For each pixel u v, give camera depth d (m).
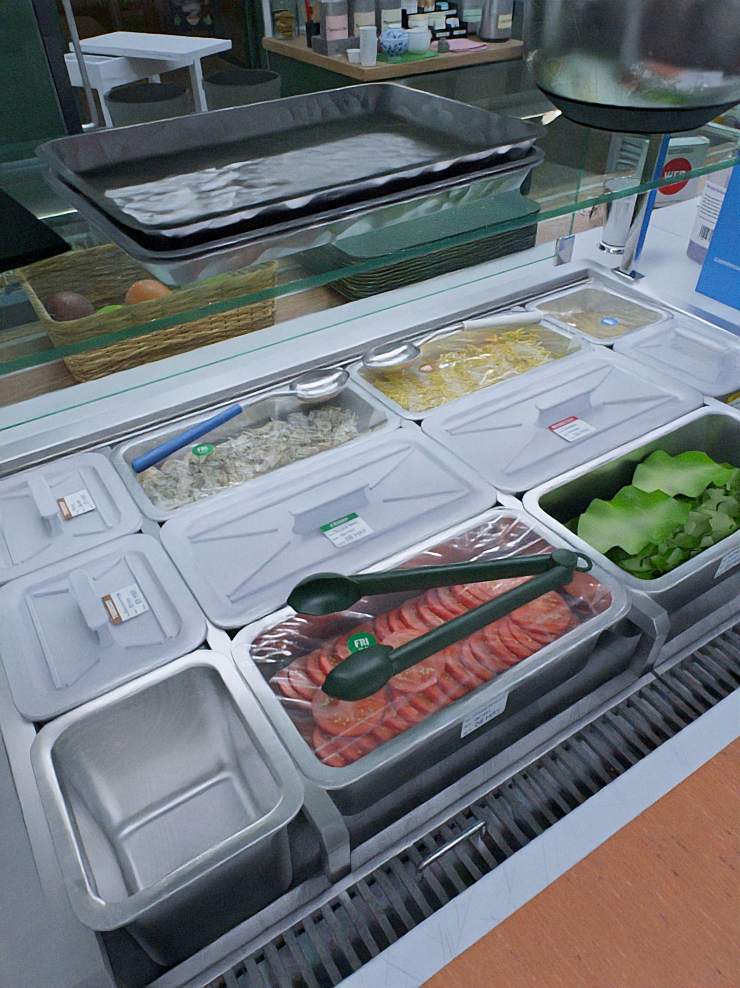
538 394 0.890
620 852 0.455
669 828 0.465
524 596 0.590
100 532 0.723
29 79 1.808
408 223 1.269
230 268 0.411
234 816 0.632
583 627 0.590
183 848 0.612
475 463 0.774
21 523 0.743
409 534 0.688
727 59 0.538
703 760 0.502
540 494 0.731
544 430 0.830
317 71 2.753
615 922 0.425
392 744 0.514
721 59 0.538
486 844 0.548
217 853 0.459
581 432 0.818
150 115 0.575
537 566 0.620
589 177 4.304
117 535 0.709
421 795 0.674
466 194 0.483
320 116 0.588
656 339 0.992
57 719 0.546
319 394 0.906
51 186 0.476
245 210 0.385
